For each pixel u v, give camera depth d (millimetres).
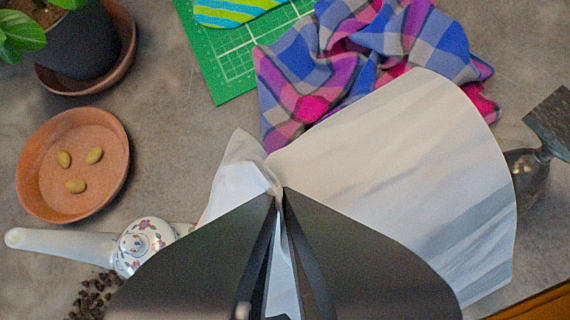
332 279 78
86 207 425
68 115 449
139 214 416
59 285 408
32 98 488
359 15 430
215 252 90
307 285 117
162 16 490
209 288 75
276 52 436
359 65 403
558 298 890
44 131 449
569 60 384
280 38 444
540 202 351
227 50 455
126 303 71
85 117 450
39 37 352
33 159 446
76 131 457
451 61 363
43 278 414
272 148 391
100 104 467
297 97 399
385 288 74
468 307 337
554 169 357
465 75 362
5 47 364
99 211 425
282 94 405
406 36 394
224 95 437
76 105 473
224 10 462
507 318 908
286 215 137
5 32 346
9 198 451
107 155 440
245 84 437
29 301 409
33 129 474
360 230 101
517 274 338
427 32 377
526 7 409
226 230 103
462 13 419
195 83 452
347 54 407
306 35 422
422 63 382
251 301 114
